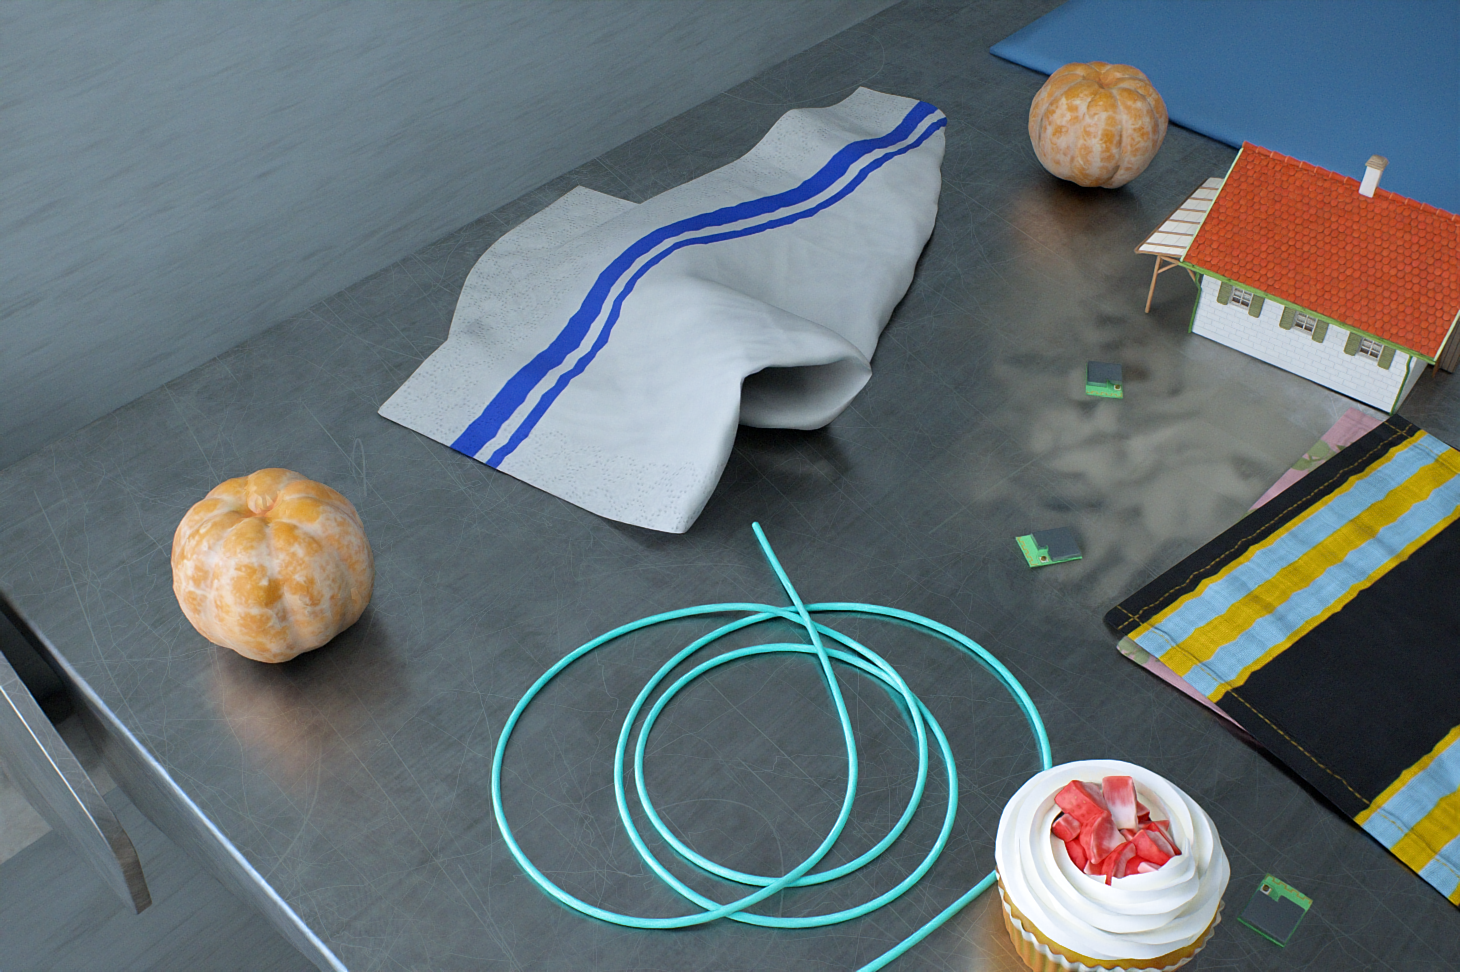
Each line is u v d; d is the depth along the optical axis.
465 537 0.557
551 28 0.790
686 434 0.566
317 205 0.731
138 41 0.617
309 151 0.711
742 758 0.481
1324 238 0.597
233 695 0.501
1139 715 0.493
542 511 0.567
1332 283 0.590
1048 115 0.705
